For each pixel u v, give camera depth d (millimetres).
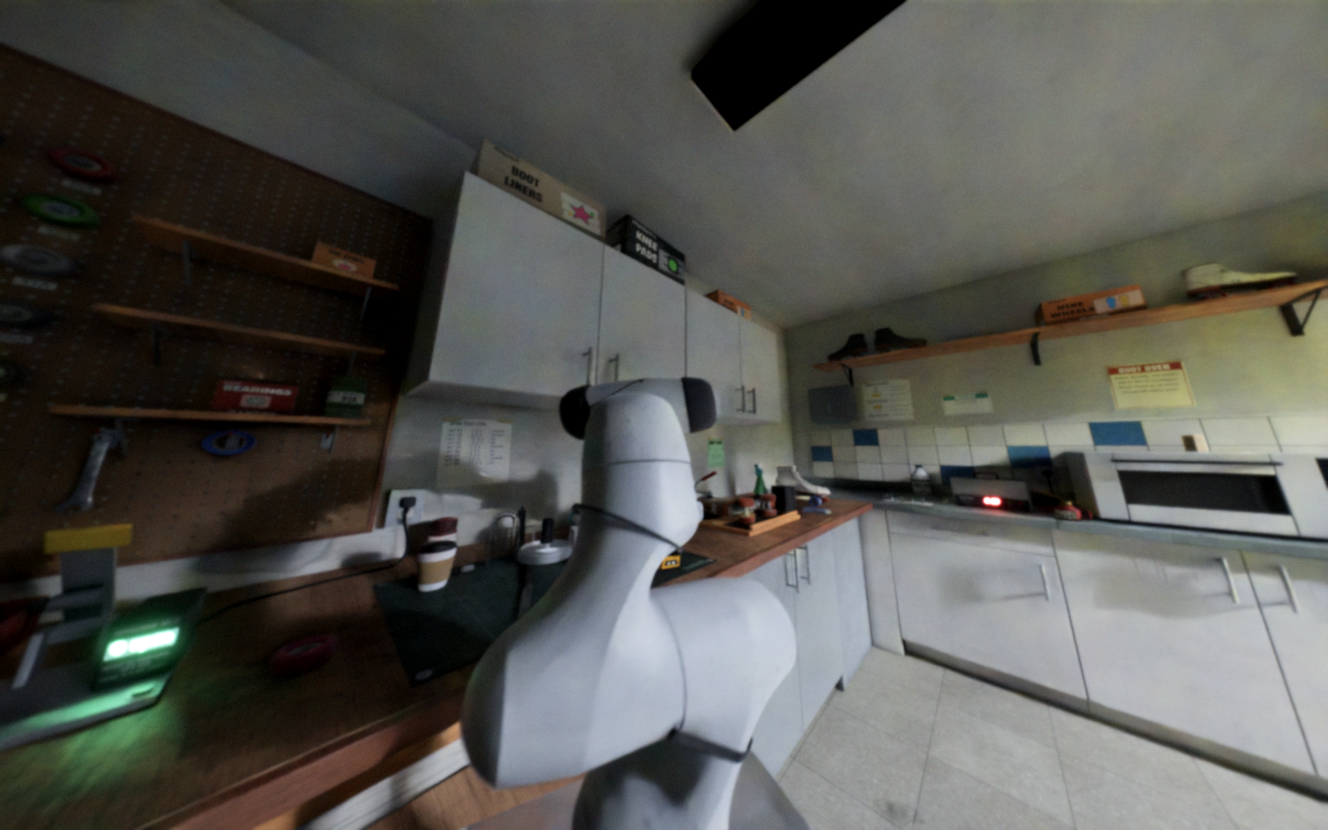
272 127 790
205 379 656
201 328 606
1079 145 1112
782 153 1145
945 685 1352
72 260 574
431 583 638
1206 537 1053
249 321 707
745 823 368
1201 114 1008
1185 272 1416
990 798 917
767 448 2317
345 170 877
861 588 1632
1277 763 973
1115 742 1092
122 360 595
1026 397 1782
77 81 603
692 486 316
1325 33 811
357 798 734
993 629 1357
